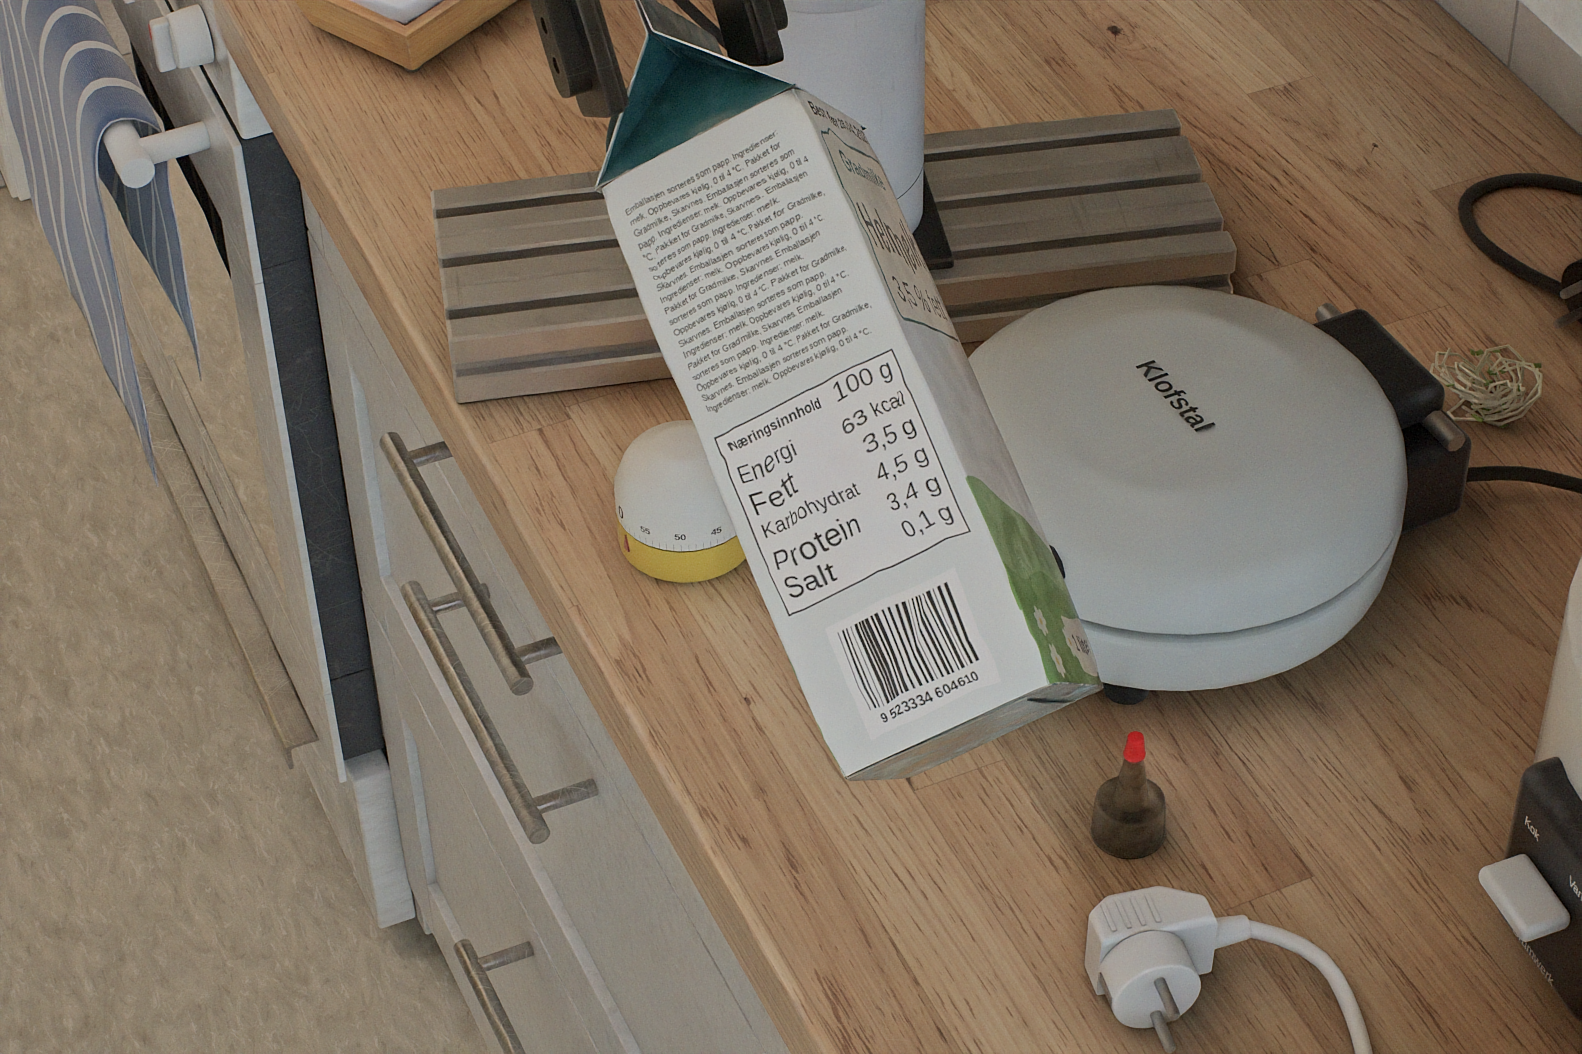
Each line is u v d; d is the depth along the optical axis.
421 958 2.400
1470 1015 1.208
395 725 2.153
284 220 1.922
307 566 2.094
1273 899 1.254
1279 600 1.283
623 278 1.487
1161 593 1.275
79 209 2.083
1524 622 1.366
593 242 1.512
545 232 1.515
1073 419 1.325
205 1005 2.367
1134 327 1.369
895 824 1.287
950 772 1.308
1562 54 1.623
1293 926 1.243
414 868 2.271
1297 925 1.243
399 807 2.249
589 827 1.694
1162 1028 1.193
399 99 1.670
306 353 1.996
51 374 2.920
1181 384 1.339
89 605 2.691
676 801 1.300
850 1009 1.217
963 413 0.895
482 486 1.471
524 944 1.921
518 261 1.498
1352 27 1.707
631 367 1.486
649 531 1.372
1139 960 1.187
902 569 0.872
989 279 1.485
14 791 2.532
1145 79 1.672
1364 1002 1.214
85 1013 2.362
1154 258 1.494
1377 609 1.374
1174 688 1.311
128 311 2.598
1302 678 1.344
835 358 0.881
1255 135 1.634
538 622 1.620
